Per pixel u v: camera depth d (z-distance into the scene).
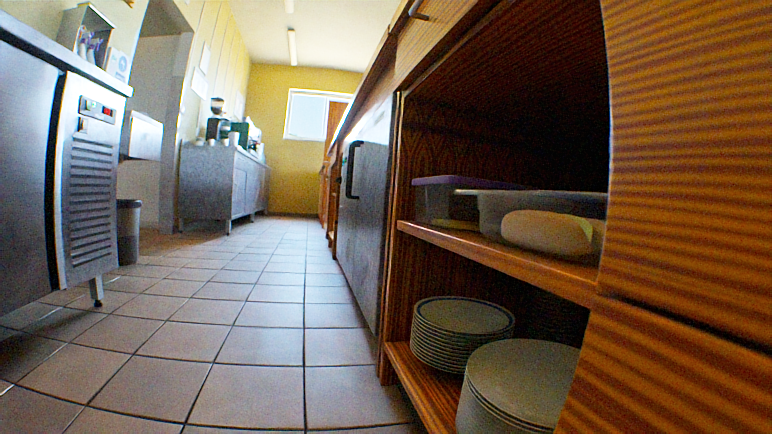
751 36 0.054
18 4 0.428
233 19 3.374
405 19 0.558
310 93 5.534
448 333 0.508
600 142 0.731
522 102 0.560
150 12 2.803
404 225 0.614
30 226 0.451
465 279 0.731
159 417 0.455
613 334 0.140
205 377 0.637
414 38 0.507
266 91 5.214
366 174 0.967
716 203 0.087
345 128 1.711
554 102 0.523
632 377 0.122
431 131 0.659
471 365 0.394
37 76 0.386
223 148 2.694
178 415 0.479
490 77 0.466
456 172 0.688
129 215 1.390
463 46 0.374
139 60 2.491
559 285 0.218
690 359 0.092
